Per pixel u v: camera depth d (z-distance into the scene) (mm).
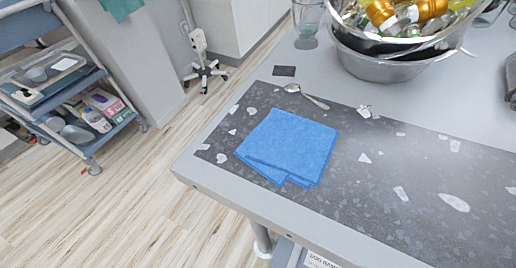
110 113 1355
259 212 336
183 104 1734
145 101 1429
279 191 353
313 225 319
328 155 382
